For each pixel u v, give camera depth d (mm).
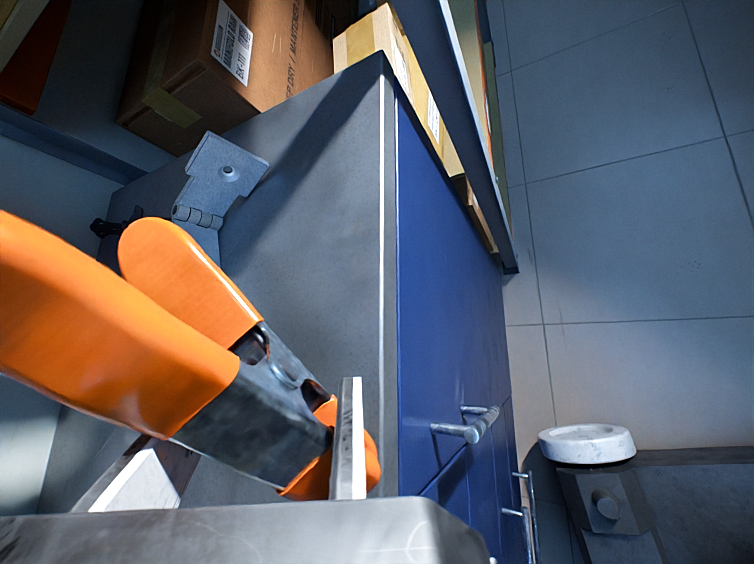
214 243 307
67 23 475
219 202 299
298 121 293
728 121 828
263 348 132
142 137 505
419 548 53
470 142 428
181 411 85
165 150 537
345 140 256
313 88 292
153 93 422
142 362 75
